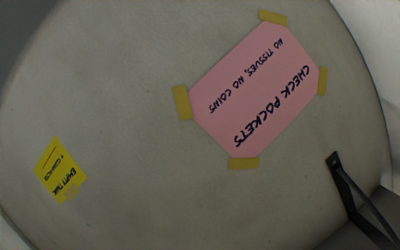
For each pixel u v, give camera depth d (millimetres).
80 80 161
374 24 100
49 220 206
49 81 161
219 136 170
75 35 151
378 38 106
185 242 201
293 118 166
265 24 148
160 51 156
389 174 186
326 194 187
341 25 144
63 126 171
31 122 171
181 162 177
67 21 147
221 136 170
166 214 191
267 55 154
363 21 111
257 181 181
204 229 196
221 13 148
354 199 192
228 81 160
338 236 190
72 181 184
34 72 158
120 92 164
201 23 151
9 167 188
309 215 194
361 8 102
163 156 176
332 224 201
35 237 223
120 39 153
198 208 189
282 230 198
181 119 167
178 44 155
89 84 162
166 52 156
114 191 186
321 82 157
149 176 181
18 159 183
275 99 163
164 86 163
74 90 163
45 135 174
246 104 164
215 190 183
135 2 146
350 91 160
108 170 181
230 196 185
